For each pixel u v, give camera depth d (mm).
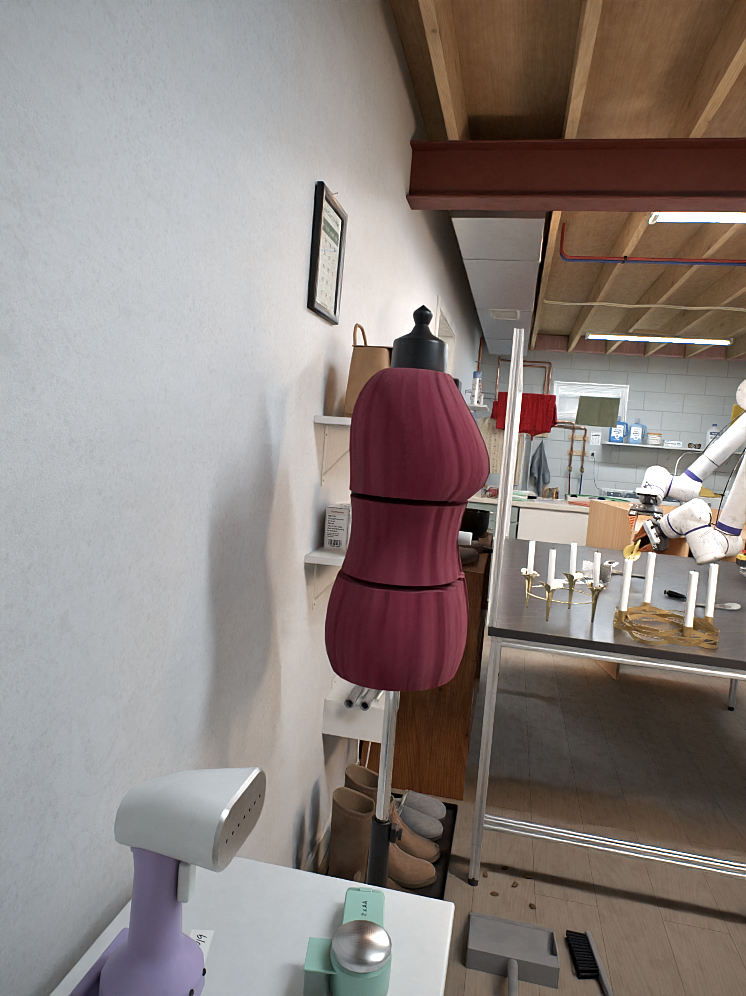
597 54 2094
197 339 978
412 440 985
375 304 2098
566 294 5367
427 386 994
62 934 788
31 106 621
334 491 1820
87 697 793
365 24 1693
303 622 1646
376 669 1010
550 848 2188
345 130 1608
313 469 1609
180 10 852
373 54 1796
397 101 2138
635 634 1936
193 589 1040
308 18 1297
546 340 7304
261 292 1195
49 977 771
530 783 2600
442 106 2131
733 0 1801
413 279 2739
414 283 2771
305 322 1449
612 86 2271
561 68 2187
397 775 2481
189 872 584
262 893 854
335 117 1522
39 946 747
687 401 7133
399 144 2228
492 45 2090
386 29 1910
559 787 2587
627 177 2314
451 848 2110
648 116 2452
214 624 1130
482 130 2664
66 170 674
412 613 1014
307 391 1507
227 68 991
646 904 1950
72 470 727
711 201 2229
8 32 586
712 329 6094
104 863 863
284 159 1244
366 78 1749
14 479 644
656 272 4522
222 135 995
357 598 1035
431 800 2307
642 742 3051
